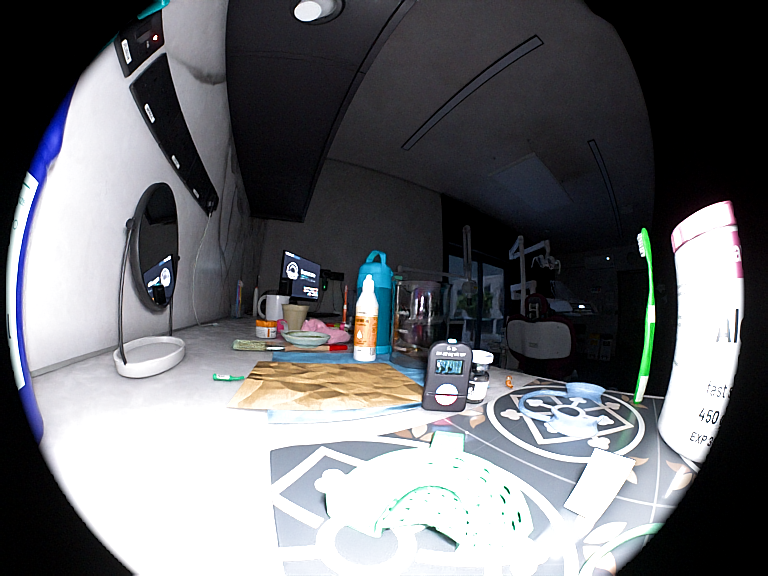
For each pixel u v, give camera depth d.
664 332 1.082
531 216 2.936
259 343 0.358
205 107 0.247
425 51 0.755
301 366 0.279
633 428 0.053
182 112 0.176
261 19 0.113
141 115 0.089
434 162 2.131
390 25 0.167
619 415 0.079
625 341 3.573
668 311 0.977
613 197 1.505
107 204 0.102
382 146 1.941
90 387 0.052
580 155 1.221
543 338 1.255
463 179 2.378
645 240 0.084
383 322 0.409
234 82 0.271
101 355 0.106
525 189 1.842
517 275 3.622
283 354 0.338
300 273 1.761
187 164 0.280
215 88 0.236
